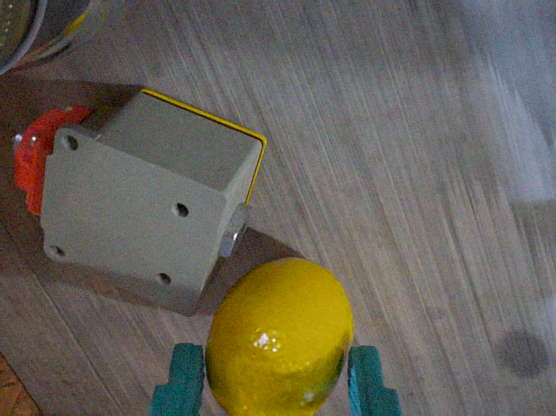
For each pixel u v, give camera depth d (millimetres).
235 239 288
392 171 292
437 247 305
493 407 344
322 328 279
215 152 280
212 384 280
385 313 332
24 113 329
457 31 255
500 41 253
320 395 278
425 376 346
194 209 270
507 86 260
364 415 250
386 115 280
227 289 352
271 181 311
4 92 326
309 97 285
